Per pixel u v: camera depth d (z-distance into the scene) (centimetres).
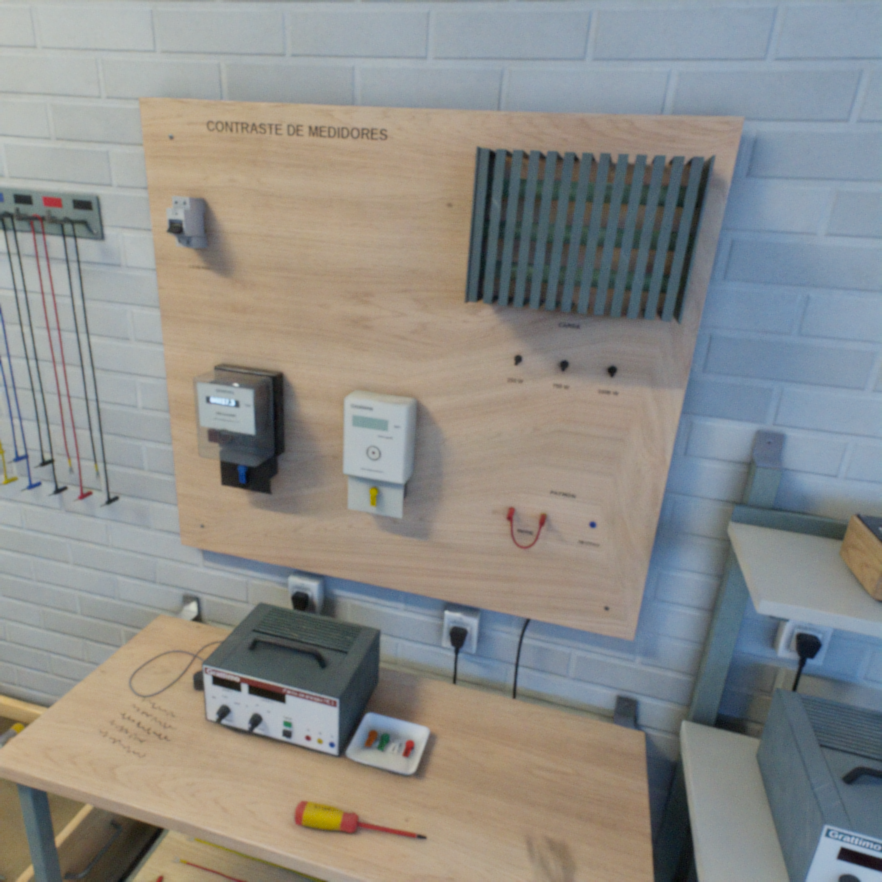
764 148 93.4
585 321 103.9
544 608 123.5
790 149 92.6
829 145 91.3
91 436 138.2
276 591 145.3
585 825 103.7
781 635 113.8
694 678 124.2
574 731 122.2
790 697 105.3
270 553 137.1
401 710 124.3
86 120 120.1
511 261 93.6
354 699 115.5
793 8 87.6
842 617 82.4
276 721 113.2
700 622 120.1
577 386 107.7
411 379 115.3
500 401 112.2
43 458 143.6
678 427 109.4
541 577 121.5
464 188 102.2
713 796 104.9
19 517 159.2
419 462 120.4
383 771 110.8
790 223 95.5
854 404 101.2
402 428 112.3
